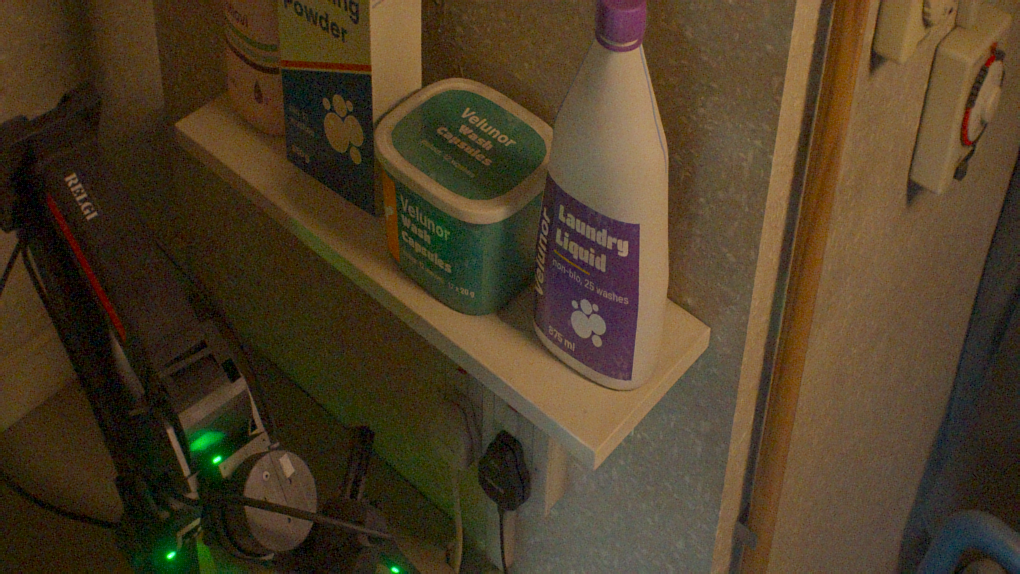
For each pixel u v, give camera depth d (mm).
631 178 893
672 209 1015
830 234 1084
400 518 1384
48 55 1338
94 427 1448
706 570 1144
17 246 1138
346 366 1423
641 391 982
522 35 1056
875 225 1171
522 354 1002
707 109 956
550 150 940
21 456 1416
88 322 1163
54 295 1172
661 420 1112
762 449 1097
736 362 1029
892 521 1641
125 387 1176
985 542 1162
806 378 1166
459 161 1008
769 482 1103
